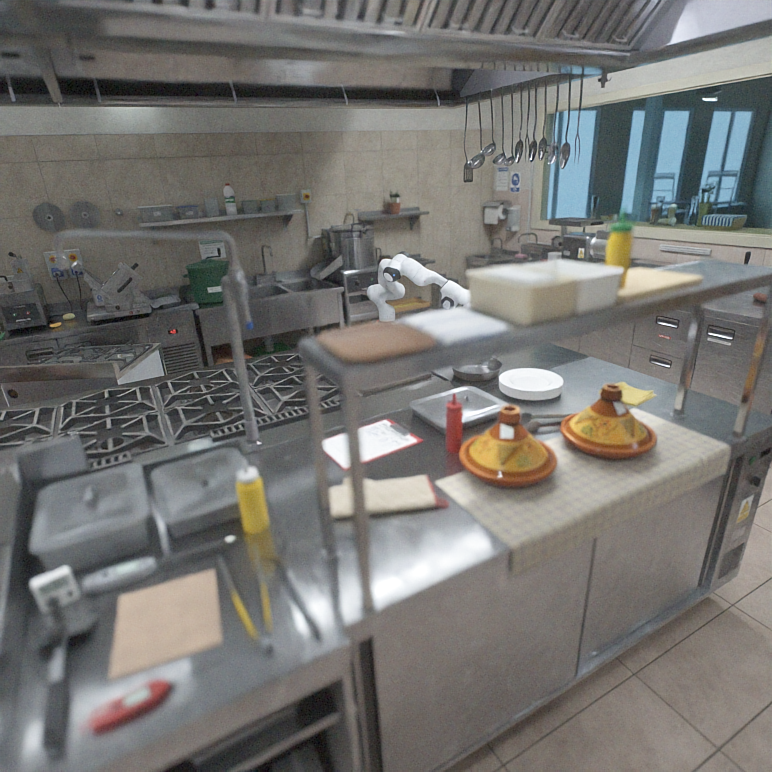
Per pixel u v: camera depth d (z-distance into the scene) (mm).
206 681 952
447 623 1254
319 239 4879
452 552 1268
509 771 1597
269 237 4647
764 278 1431
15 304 3475
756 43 3231
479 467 1510
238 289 1422
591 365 2391
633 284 1297
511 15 1669
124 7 1234
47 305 3841
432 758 1425
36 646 1013
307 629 1050
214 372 2530
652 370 3656
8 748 856
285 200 4608
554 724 1724
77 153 3776
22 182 3679
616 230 1217
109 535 1244
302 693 1017
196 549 1271
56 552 1196
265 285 4656
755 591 2204
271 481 1611
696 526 1806
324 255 4867
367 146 4807
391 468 1645
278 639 1031
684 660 1919
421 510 1432
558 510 1399
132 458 1816
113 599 1155
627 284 1300
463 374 2275
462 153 5315
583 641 1679
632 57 2021
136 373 2736
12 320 3494
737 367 3133
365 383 902
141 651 1016
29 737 871
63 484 1430
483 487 1518
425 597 1174
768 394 3013
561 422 1752
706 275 1451
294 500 1509
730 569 2027
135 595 1157
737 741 1644
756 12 1681
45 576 1116
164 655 1005
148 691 918
